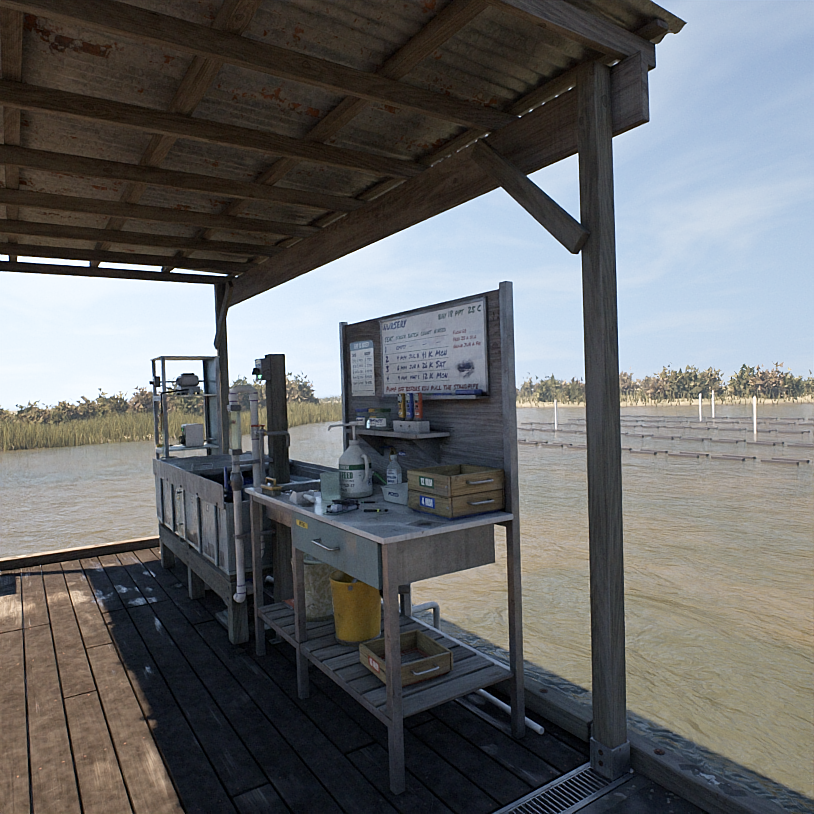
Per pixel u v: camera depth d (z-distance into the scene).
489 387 2.465
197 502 3.799
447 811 1.984
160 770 2.251
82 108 2.342
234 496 3.285
